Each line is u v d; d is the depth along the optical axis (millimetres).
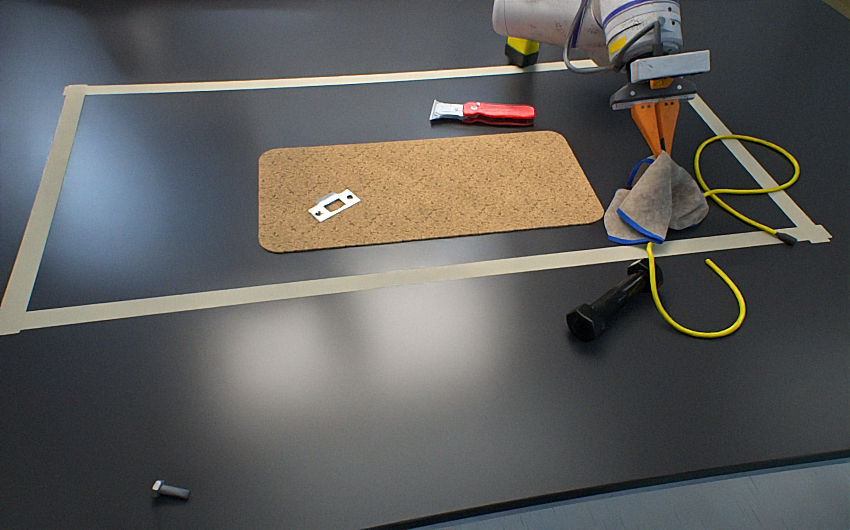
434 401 696
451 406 693
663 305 811
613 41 898
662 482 661
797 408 717
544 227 900
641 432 684
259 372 711
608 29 904
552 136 1055
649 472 654
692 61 829
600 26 989
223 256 832
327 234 866
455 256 853
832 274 865
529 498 628
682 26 1352
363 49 1229
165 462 636
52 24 1212
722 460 668
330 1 1359
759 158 1040
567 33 1028
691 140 1068
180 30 1233
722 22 1369
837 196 980
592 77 1198
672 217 898
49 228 851
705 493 1362
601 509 1323
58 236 842
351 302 788
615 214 896
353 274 821
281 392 695
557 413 694
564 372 731
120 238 845
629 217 885
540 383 719
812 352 772
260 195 915
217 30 1244
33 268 802
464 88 1151
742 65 1247
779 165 1029
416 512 612
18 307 760
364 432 666
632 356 753
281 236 859
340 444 656
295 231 867
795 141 1076
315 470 636
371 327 762
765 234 913
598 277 839
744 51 1285
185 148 985
